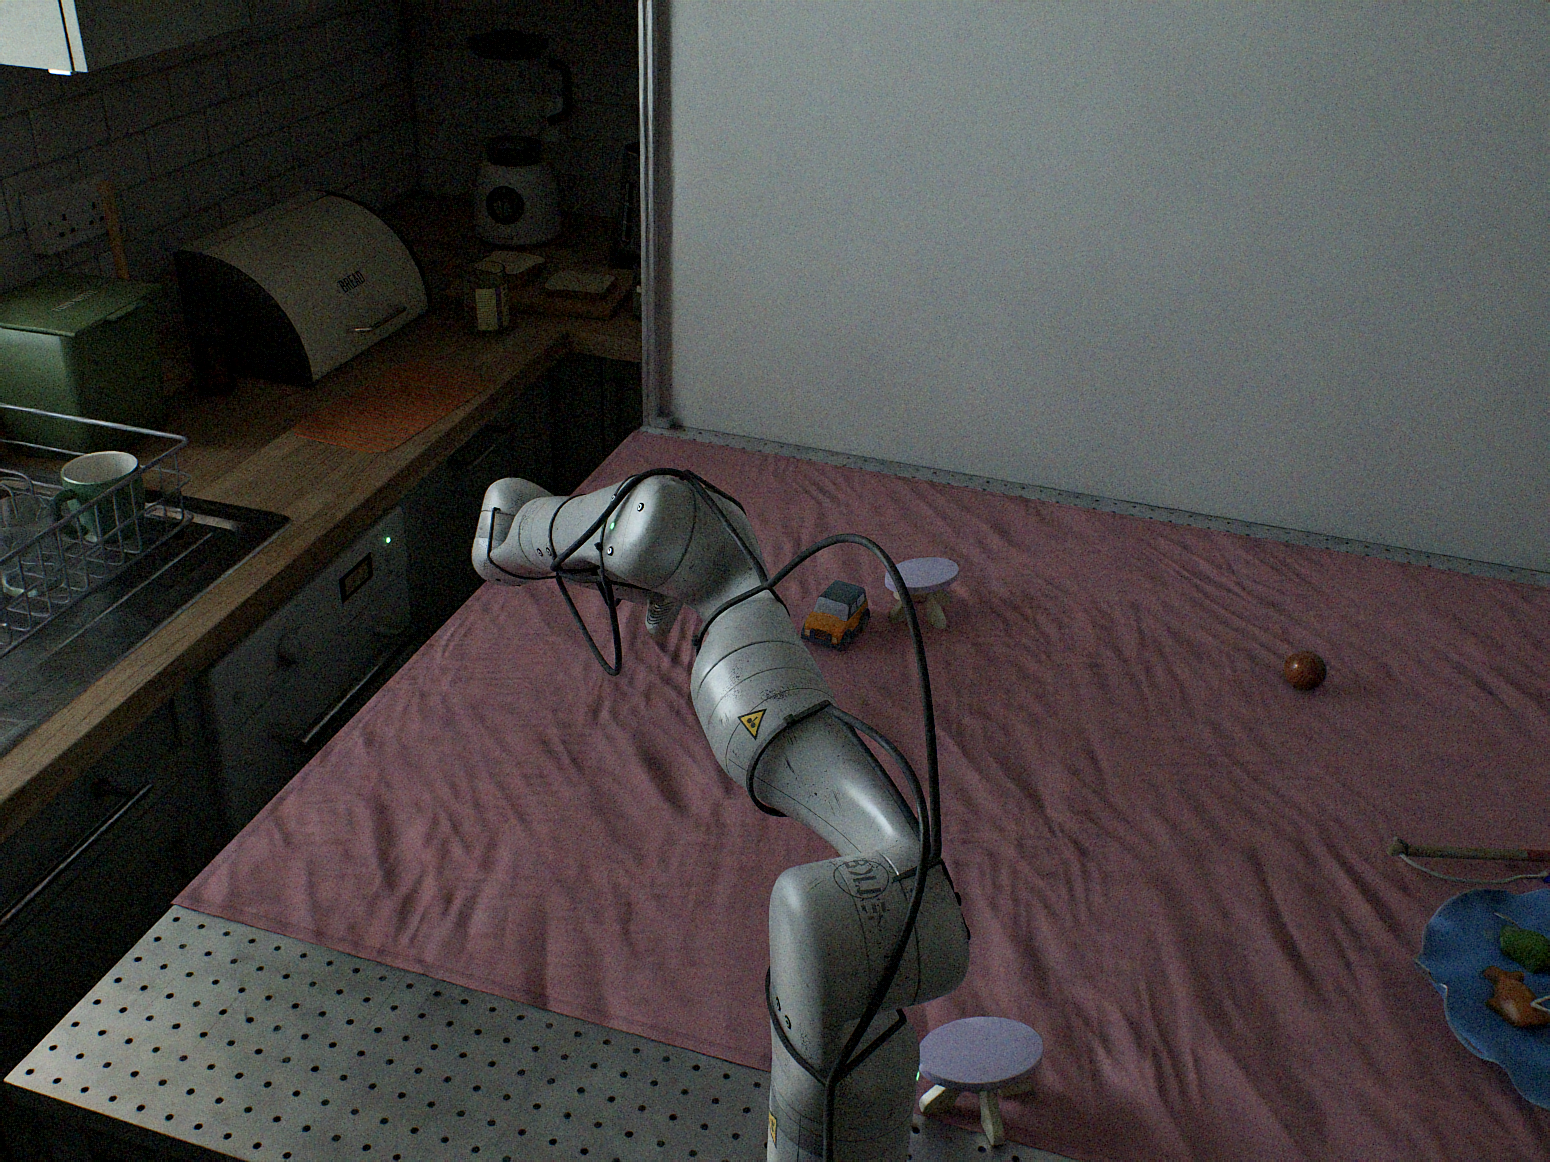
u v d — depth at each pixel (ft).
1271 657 5.518
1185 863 4.500
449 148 9.890
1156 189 5.907
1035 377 6.448
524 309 8.176
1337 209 5.732
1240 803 4.761
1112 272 6.122
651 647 5.434
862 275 6.471
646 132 6.410
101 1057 3.726
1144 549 6.210
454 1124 3.587
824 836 3.117
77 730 4.777
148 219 7.563
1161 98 5.737
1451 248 5.671
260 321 7.093
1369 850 4.582
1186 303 6.089
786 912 2.720
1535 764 4.997
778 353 6.780
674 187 6.547
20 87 6.602
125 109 7.263
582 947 4.109
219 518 6.018
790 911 2.709
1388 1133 3.655
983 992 4.015
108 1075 3.679
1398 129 5.530
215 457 6.512
